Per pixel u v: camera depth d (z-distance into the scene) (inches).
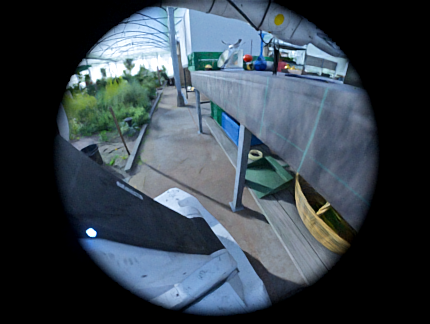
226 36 76.60
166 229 7.50
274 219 21.24
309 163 9.01
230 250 15.15
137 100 107.95
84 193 4.01
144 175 44.93
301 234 18.61
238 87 17.44
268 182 28.32
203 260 8.92
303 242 17.53
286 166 29.26
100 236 3.59
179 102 118.62
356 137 5.62
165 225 7.79
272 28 11.00
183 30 88.98
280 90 10.37
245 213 32.70
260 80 12.60
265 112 13.02
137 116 83.54
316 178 8.56
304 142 9.17
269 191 26.26
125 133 75.07
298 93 8.74
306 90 8.07
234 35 77.45
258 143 41.17
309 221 17.50
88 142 67.85
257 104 14.02
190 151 57.16
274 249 25.07
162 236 6.54
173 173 45.68
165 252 6.10
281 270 21.51
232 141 43.73
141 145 62.23
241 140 22.91
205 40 74.75
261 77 12.29
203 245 10.26
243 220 31.13
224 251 11.39
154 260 5.23
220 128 52.78
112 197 5.38
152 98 152.93
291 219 21.16
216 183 41.58
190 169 47.33
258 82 13.03
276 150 12.51
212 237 12.34
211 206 34.71
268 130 13.16
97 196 4.55
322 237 15.47
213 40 76.01
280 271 21.38
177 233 8.27
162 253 5.84
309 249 16.53
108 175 6.31
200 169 47.25
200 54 40.96
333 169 7.22
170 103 133.99
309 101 8.02
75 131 84.49
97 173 5.55
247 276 12.44
